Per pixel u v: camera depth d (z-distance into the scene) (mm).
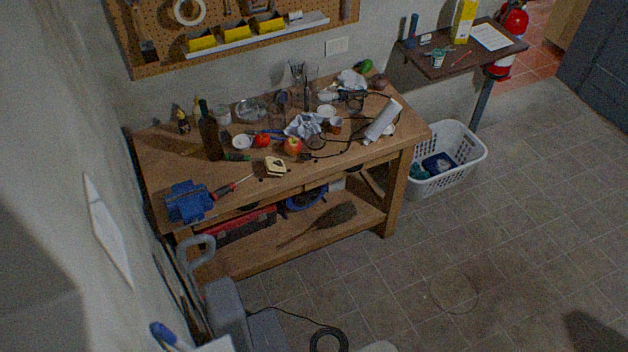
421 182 2570
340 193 2552
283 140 1926
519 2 2298
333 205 2499
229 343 837
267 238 2363
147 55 1676
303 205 2396
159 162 1853
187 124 1918
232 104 2081
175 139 1938
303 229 2398
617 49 3044
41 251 522
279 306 2382
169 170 1825
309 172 1816
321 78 2201
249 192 1752
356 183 2598
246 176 1804
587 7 3384
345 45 2129
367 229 2690
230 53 1877
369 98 2105
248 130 1952
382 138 1937
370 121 2005
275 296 2418
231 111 2051
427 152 3010
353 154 1878
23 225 485
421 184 2580
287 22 1847
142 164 1847
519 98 3444
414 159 2994
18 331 567
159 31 1680
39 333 565
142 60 1733
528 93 3481
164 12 1638
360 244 2624
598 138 3169
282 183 1780
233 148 1902
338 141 1921
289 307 2378
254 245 2336
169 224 1660
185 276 1474
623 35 2976
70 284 585
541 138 3171
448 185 2833
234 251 2314
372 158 1918
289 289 2444
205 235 1387
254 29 1815
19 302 567
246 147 1853
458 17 2149
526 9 4263
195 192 1593
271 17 1823
